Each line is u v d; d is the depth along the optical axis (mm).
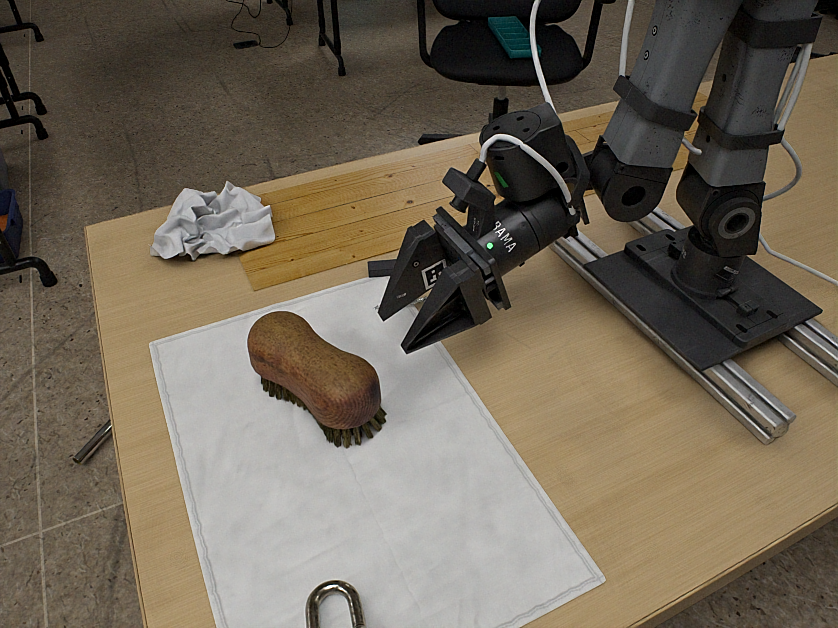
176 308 749
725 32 492
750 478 574
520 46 1974
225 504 558
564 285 777
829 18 3875
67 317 1855
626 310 728
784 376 665
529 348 699
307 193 930
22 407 1604
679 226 816
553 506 555
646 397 646
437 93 2985
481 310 597
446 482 574
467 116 2804
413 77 3126
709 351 643
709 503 556
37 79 3184
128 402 644
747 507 552
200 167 2492
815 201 917
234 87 3057
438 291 577
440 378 666
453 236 594
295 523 544
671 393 650
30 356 1738
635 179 578
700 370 628
